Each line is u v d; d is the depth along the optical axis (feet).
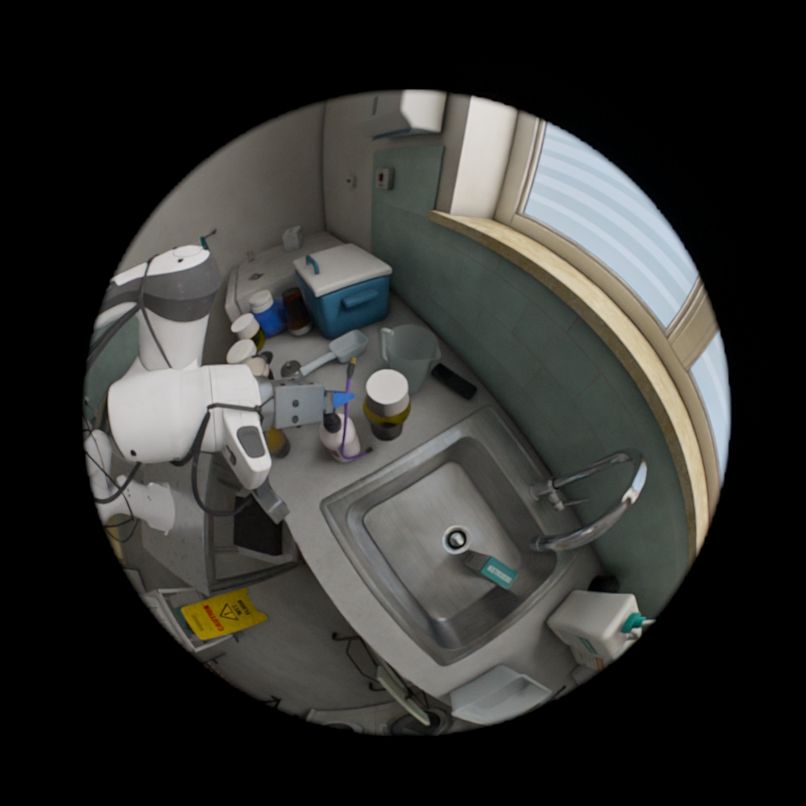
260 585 3.010
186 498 1.278
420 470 1.844
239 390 0.542
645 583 0.579
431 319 2.292
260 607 2.711
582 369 1.080
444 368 2.035
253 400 0.579
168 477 1.309
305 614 2.881
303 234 3.378
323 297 1.698
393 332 1.639
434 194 1.201
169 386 0.348
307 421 0.803
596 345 0.916
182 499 1.259
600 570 1.185
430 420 1.838
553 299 1.034
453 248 1.472
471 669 0.809
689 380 0.523
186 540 1.076
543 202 0.957
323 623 2.838
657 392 0.572
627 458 0.680
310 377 1.946
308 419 0.805
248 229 2.469
